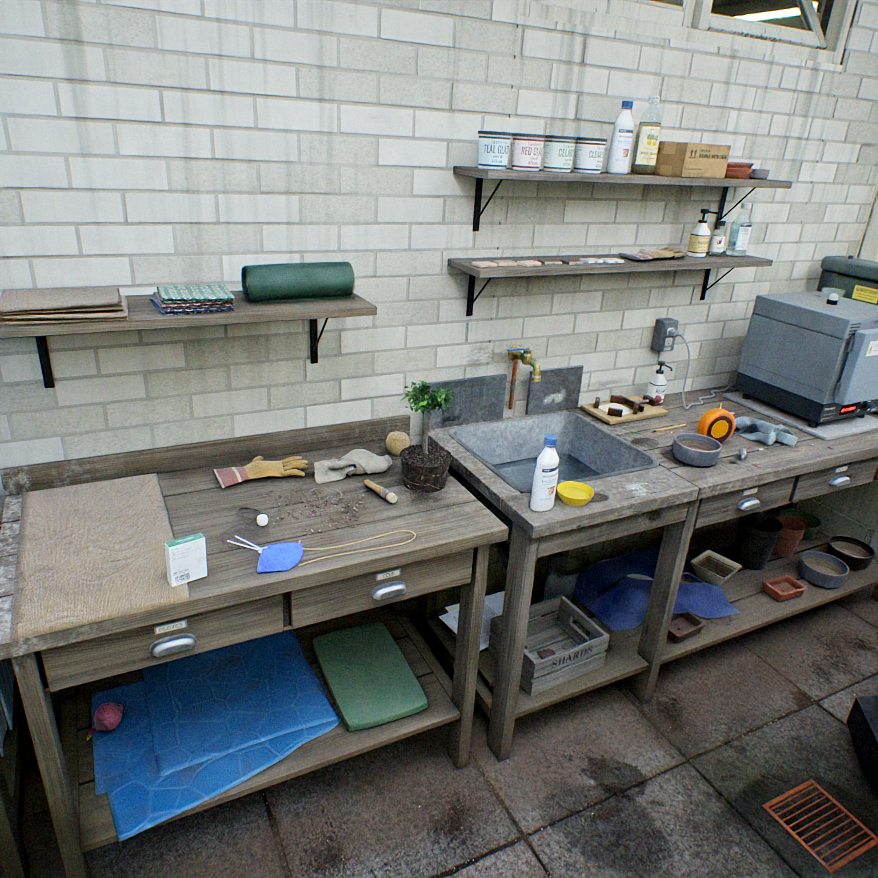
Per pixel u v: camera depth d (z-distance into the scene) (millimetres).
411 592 1690
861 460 2355
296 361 1980
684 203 2400
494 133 1826
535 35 1923
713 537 3045
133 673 2040
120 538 1566
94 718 1813
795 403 2425
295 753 1812
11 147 1494
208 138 1656
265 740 1842
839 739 2245
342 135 1796
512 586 1862
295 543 1581
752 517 2878
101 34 1487
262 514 1648
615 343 2506
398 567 1639
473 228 2059
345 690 1995
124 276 1690
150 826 1602
